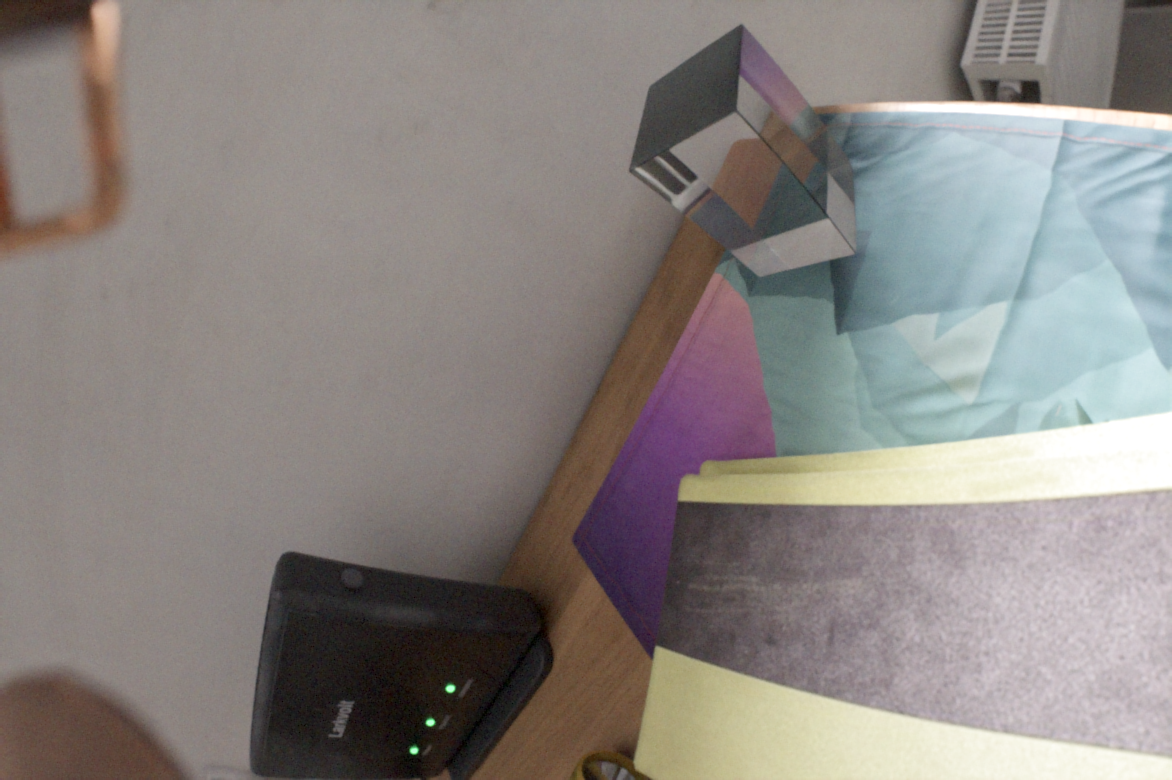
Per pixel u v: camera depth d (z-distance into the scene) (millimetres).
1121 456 57
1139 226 75
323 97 167
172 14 117
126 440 172
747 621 122
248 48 141
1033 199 106
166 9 115
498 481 288
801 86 276
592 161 237
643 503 222
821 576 109
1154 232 71
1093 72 342
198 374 183
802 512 120
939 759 67
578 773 152
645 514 218
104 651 191
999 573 73
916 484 97
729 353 207
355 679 194
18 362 129
